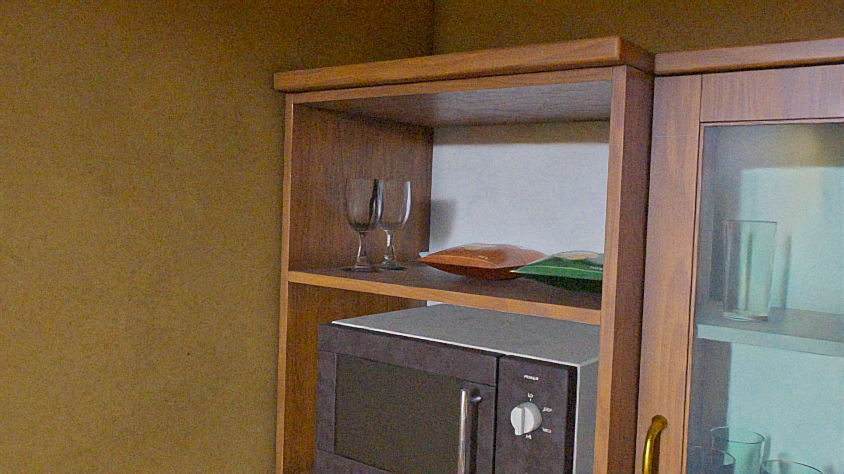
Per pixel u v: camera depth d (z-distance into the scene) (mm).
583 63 885
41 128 920
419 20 1523
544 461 979
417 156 1508
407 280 1156
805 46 834
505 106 1170
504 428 1016
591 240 1338
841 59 815
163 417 1086
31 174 914
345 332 1194
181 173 1087
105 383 1009
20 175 903
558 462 967
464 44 1518
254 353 1219
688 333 929
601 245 1326
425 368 1097
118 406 1026
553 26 1396
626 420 944
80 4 951
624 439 942
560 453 965
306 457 1299
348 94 1150
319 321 1306
